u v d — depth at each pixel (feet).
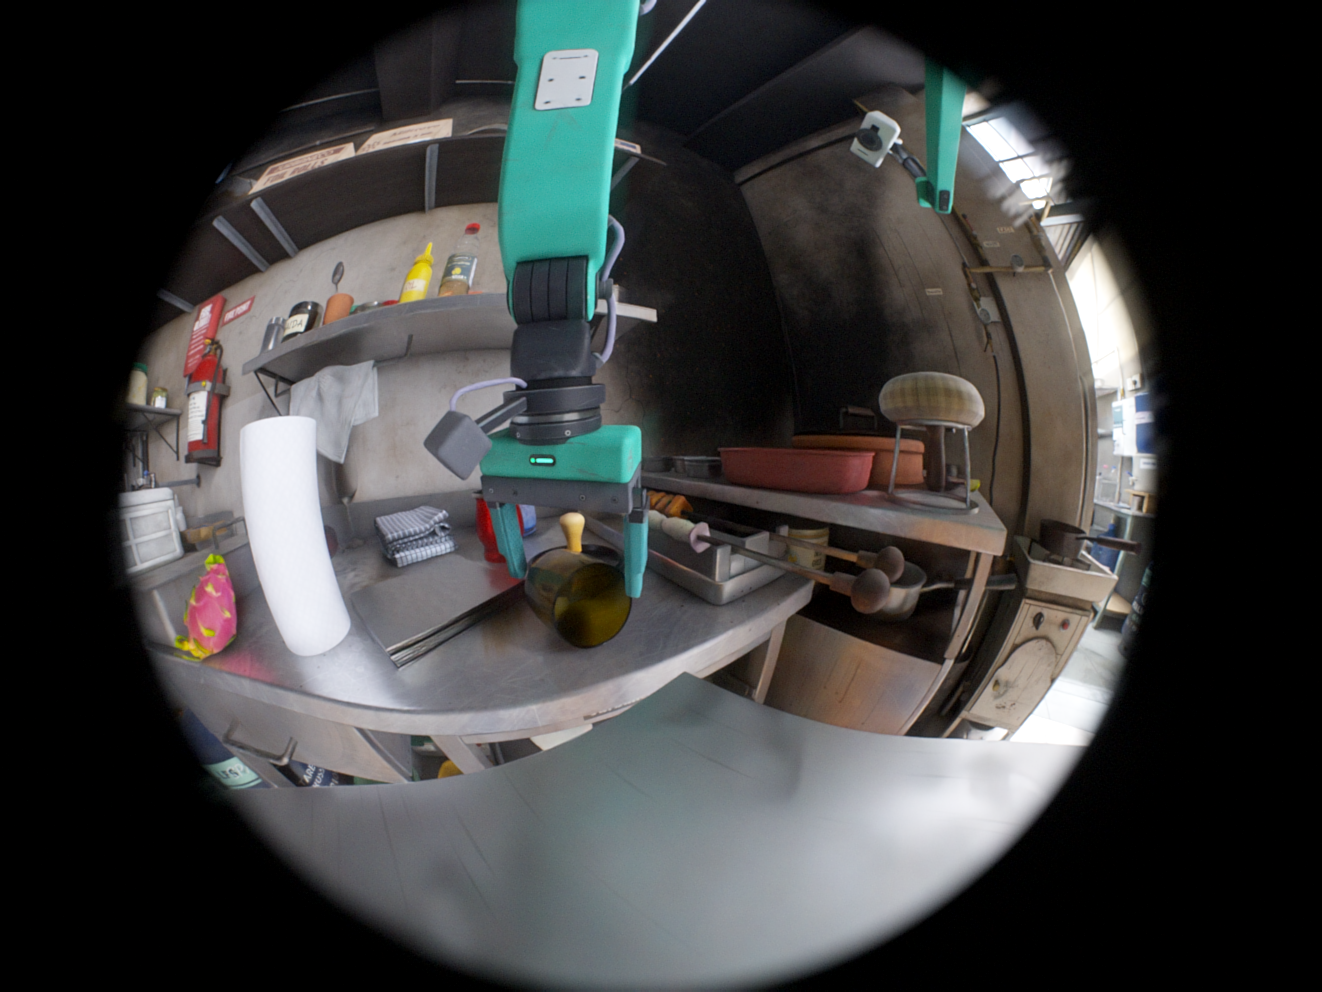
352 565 1.083
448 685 0.511
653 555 1.315
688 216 2.923
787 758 0.246
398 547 1.215
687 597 1.065
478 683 0.552
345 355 1.162
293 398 0.788
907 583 1.025
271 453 0.267
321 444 1.038
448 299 1.123
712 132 2.026
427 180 0.838
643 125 2.164
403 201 0.948
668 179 2.675
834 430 1.702
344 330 0.789
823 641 1.108
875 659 0.819
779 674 1.335
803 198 2.474
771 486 1.408
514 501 0.652
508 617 0.909
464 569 1.144
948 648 0.470
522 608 0.981
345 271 1.017
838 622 1.056
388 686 0.407
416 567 1.244
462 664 0.613
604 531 1.796
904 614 0.850
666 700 0.440
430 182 0.903
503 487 0.644
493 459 0.619
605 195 0.339
